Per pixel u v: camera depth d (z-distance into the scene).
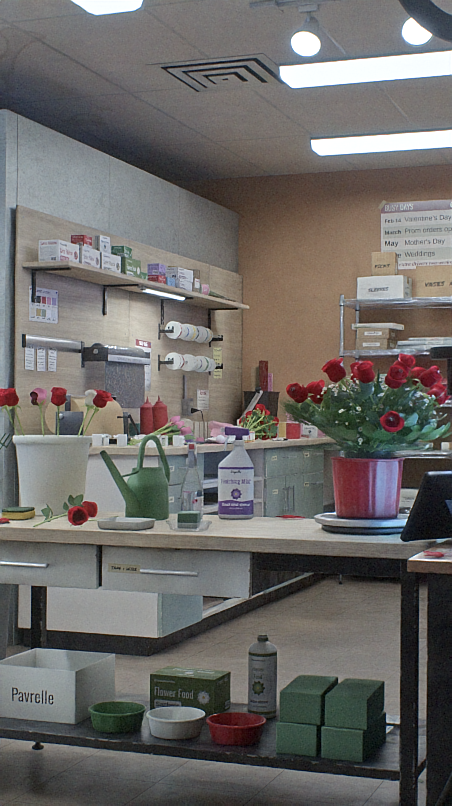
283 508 7.140
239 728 3.279
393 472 3.294
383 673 5.197
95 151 6.553
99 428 5.858
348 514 3.302
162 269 6.851
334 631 6.197
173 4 4.993
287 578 3.526
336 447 3.252
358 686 3.285
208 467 6.957
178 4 4.993
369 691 3.227
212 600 6.322
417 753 3.085
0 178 5.706
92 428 5.789
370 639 5.982
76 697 3.517
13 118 5.756
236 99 6.505
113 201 6.761
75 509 3.390
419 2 2.543
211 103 6.592
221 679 3.648
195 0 4.943
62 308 6.135
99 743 3.356
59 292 6.105
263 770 3.770
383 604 7.088
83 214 6.425
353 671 5.234
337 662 5.423
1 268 5.699
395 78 5.810
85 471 3.854
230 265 8.496
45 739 3.413
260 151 7.794
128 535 3.298
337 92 6.348
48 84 6.227
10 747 4.009
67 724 3.508
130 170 6.966
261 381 8.275
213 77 5.990
